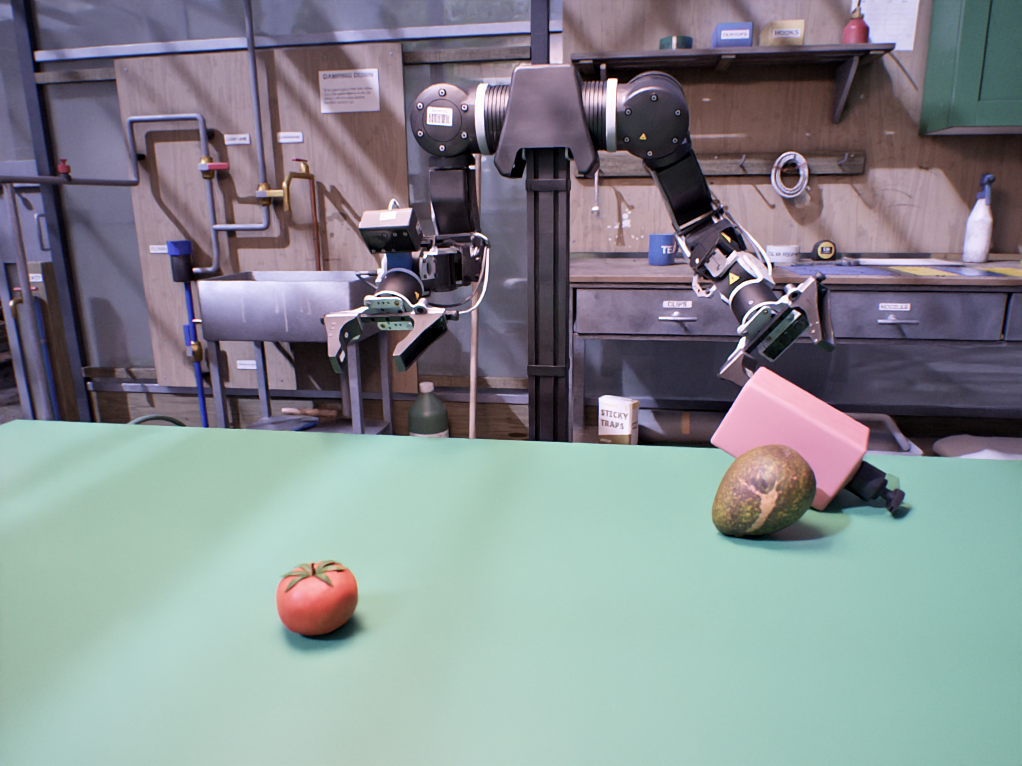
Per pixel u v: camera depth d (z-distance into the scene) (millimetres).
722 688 440
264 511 706
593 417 2725
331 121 2551
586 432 2595
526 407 2756
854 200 2357
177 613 528
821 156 2317
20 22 2652
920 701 424
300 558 610
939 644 479
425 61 2468
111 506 720
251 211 2682
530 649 482
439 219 1132
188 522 682
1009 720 406
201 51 2606
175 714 421
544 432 1165
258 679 453
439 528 665
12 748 393
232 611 530
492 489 755
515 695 436
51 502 731
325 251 2679
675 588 556
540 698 433
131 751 392
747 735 400
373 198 2600
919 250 2365
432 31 2452
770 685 442
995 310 1802
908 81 2243
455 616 522
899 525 658
